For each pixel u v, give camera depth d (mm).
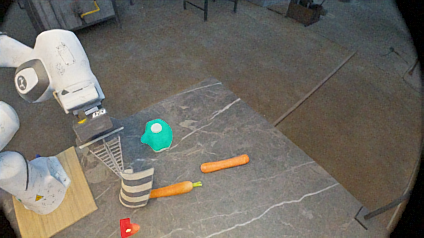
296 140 1774
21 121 1851
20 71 348
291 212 606
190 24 3207
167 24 3200
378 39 3216
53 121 1863
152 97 2098
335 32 3233
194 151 746
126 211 601
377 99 2157
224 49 2728
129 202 506
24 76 350
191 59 2559
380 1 5098
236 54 2653
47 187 548
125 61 2515
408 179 1483
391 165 1591
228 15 3470
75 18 2565
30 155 1606
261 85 2252
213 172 694
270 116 1954
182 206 617
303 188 657
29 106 1990
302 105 2060
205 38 2914
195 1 3897
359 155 1669
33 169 507
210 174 689
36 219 552
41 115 1910
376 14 4145
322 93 2190
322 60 2629
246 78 2328
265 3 3772
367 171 1564
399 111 2039
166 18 3352
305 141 1767
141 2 3869
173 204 621
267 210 611
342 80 2360
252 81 2295
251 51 2709
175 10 3583
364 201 1396
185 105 899
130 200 500
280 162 722
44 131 1781
